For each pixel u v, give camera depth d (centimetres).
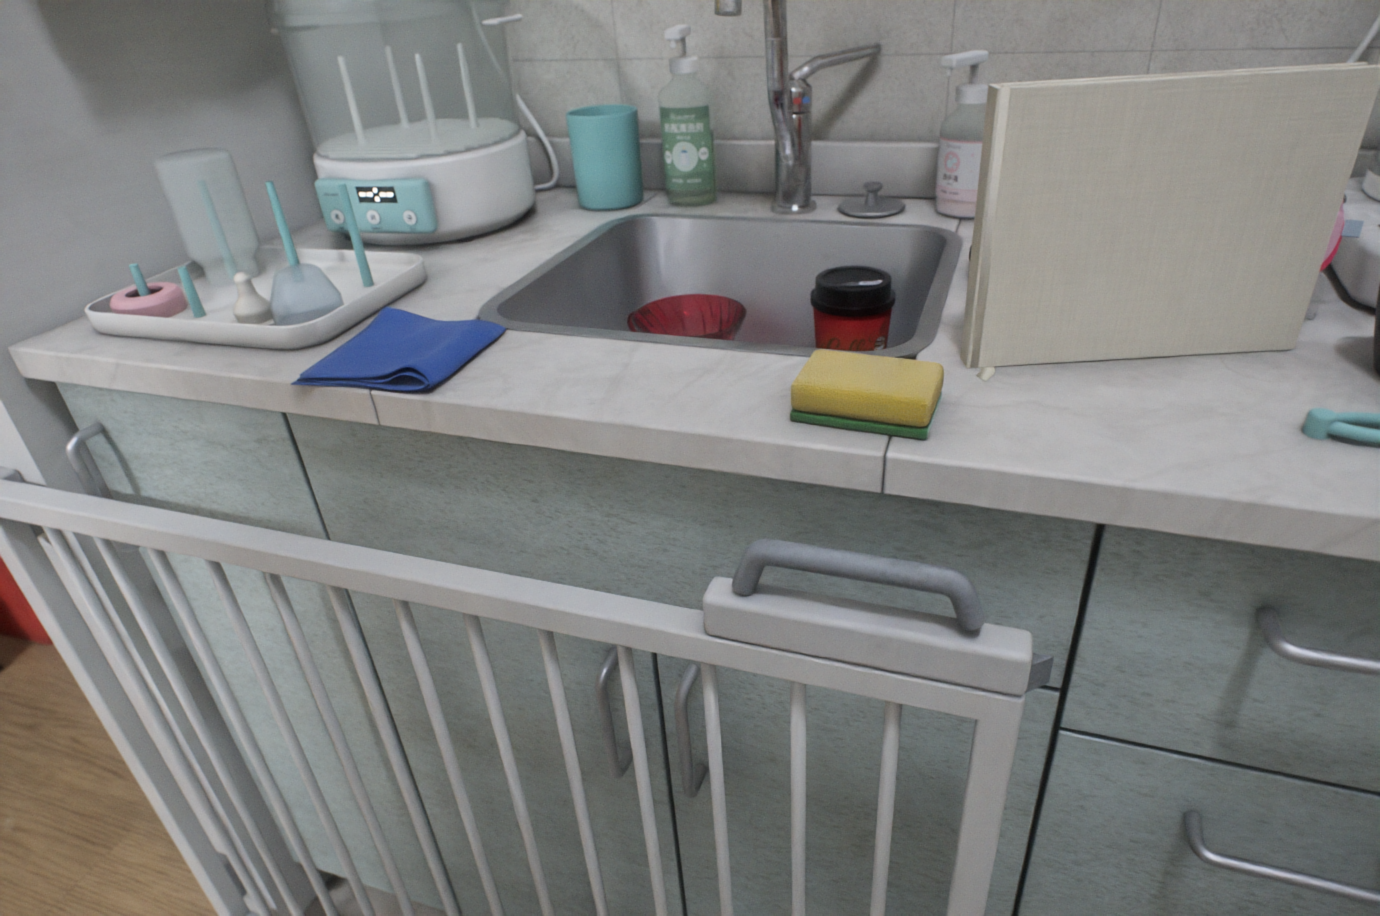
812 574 60.6
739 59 99.8
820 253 93.7
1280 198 55.0
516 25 106.3
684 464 56.7
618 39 103.1
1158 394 56.1
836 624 51.3
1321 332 62.9
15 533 79.3
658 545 63.9
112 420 77.8
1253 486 46.6
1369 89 51.7
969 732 63.4
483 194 92.2
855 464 52.5
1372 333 62.4
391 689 85.6
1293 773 56.0
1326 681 51.9
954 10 90.4
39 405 78.0
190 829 102.0
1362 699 51.7
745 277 97.8
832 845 75.5
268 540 67.3
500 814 91.1
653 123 107.0
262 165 97.5
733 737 72.4
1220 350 60.5
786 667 54.4
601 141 97.4
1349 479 46.7
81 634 86.4
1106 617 54.6
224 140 92.5
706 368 63.0
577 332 69.8
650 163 107.9
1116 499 48.1
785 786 73.4
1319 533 45.4
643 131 107.9
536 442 60.0
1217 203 55.1
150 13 83.1
